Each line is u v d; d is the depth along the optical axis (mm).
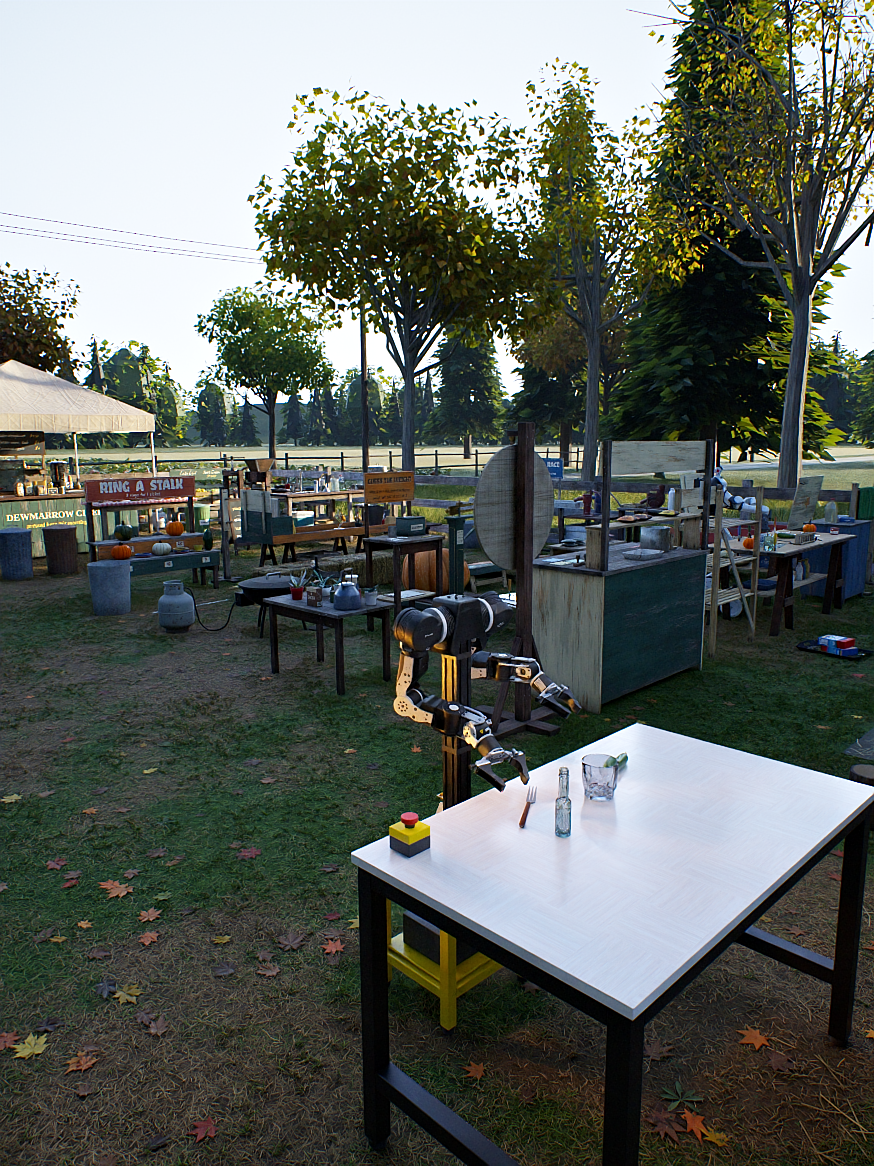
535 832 1955
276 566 8887
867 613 7886
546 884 1726
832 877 3175
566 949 1506
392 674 5953
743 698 5374
